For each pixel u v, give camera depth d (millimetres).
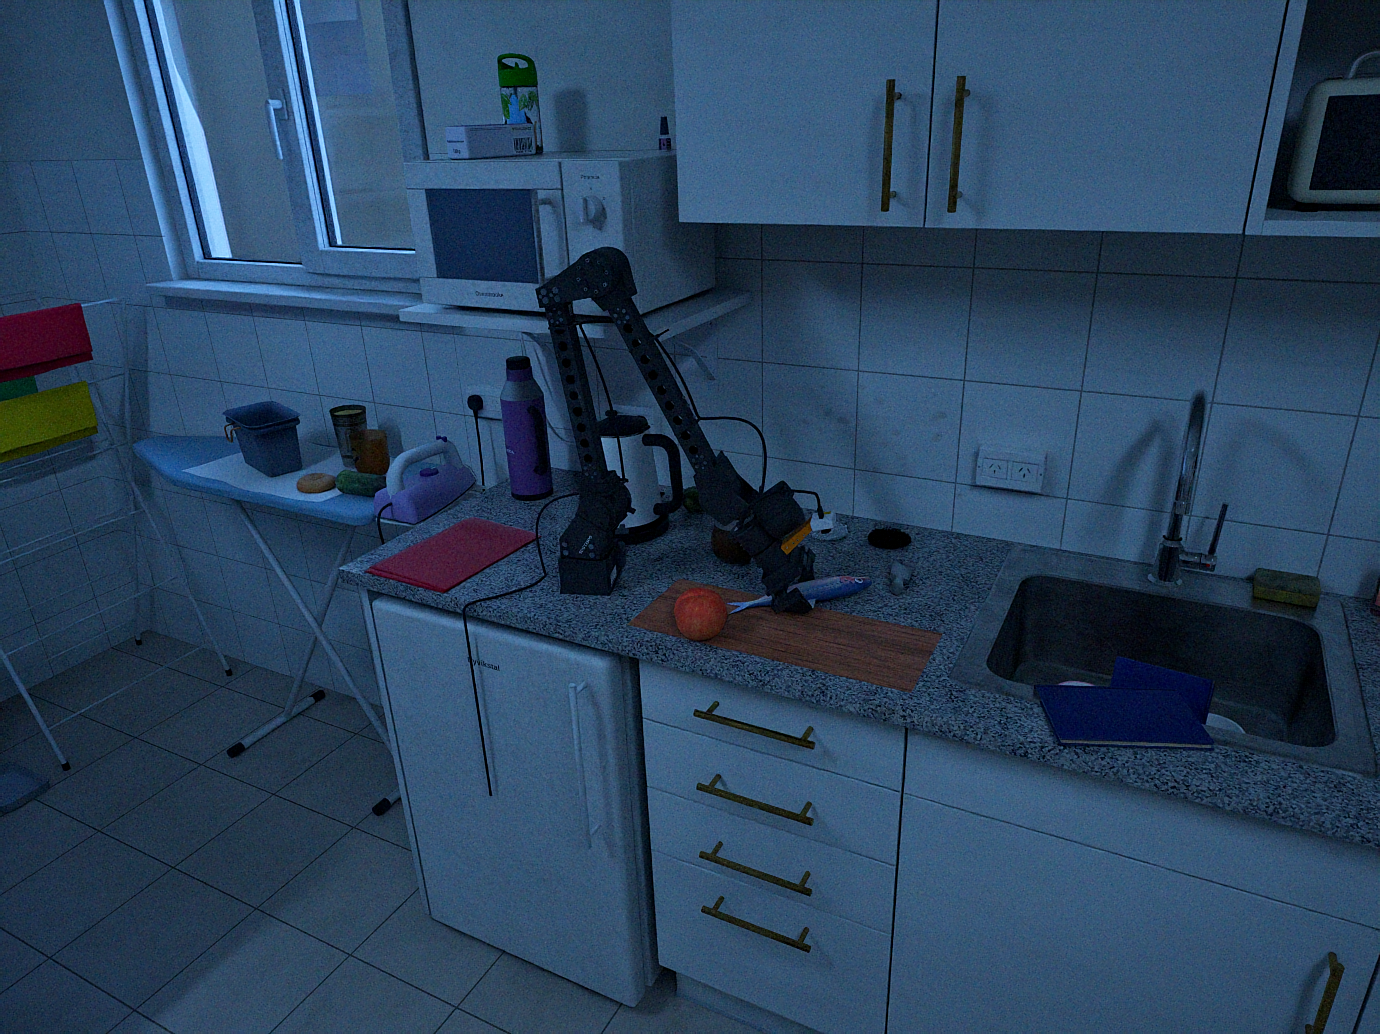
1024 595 1645
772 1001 1704
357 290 2371
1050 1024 1427
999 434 1713
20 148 2735
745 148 1417
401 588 1698
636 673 1633
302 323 2456
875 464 1849
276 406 2383
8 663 2605
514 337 2148
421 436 2406
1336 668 1343
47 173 2719
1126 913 1294
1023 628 1666
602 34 1783
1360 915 1143
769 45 1346
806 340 1820
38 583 3063
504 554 1787
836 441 1869
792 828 1525
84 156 2615
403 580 1697
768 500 1485
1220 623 1534
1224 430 1538
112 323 2840
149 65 2435
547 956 1923
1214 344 1499
